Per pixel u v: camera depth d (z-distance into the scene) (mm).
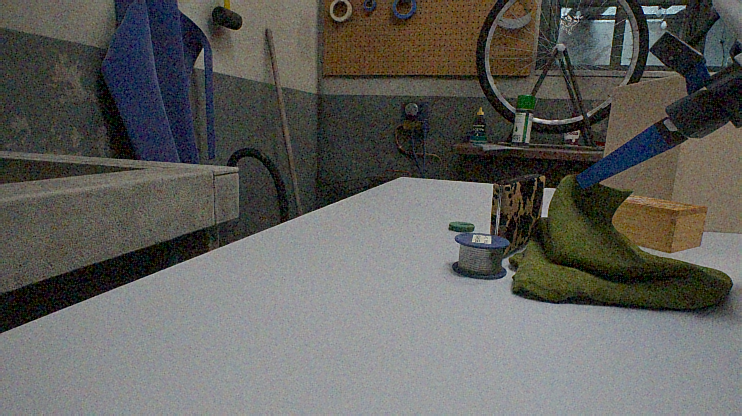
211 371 252
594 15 5582
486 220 727
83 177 460
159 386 235
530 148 1464
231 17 1346
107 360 257
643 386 252
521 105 1511
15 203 329
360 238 575
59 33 896
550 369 268
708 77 380
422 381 251
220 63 1436
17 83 823
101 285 499
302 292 380
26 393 221
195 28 1226
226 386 238
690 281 371
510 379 256
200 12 1315
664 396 242
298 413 218
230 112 1514
